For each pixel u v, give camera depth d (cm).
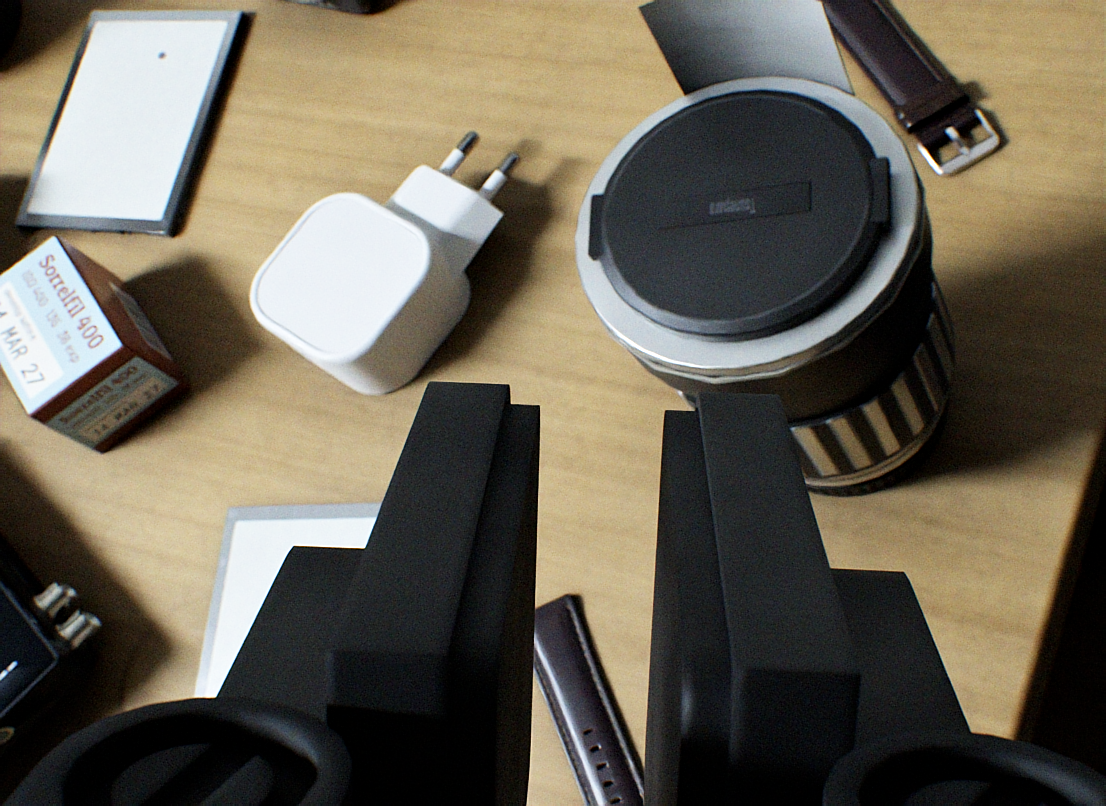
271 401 54.5
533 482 9.7
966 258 47.7
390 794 6.9
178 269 58.1
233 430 54.6
